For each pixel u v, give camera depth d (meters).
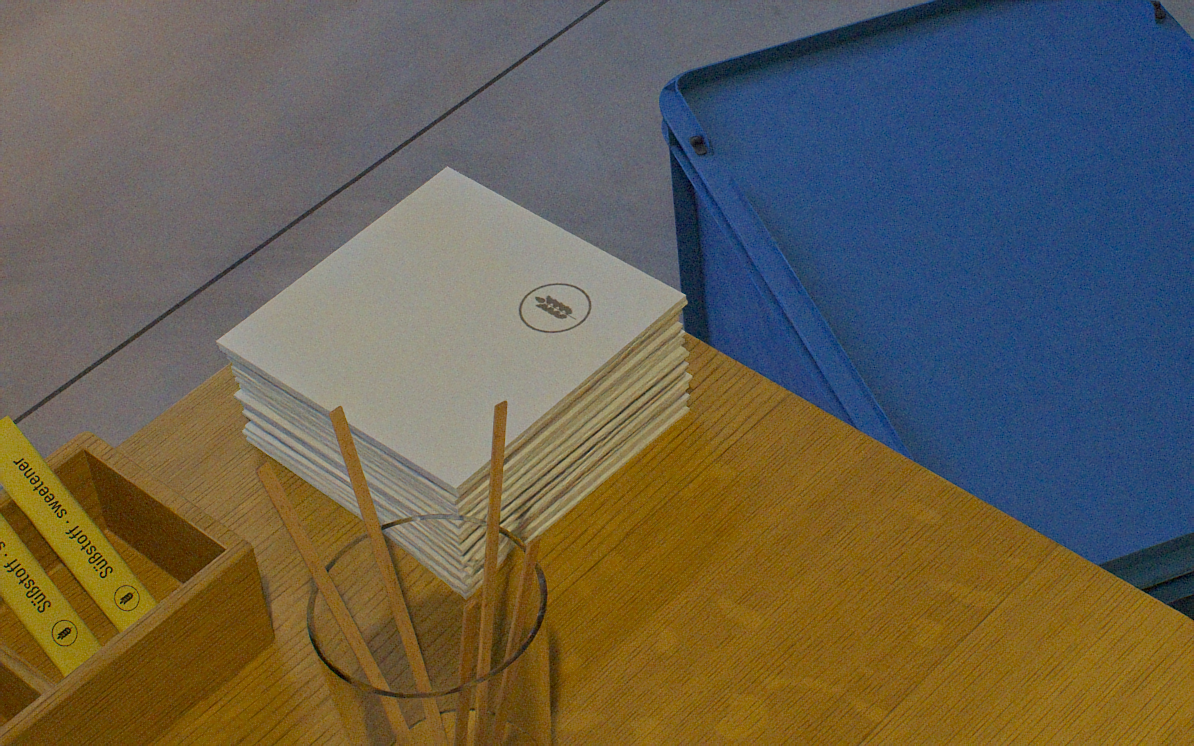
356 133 2.582
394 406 0.963
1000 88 2.078
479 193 1.046
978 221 1.967
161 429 1.042
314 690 0.944
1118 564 1.712
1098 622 0.946
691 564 0.976
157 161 2.568
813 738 0.916
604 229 2.460
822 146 2.039
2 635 0.962
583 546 0.986
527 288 1.005
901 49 2.120
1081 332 1.877
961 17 2.146
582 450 0.985
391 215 1.039
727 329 2.157
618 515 0.996
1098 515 1.752
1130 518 1.748
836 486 1.000
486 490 0.952
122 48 2.701
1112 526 1.744
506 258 1.018
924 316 1.897
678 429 1.026
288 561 0.989
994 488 1.774
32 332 2.402
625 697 0.934
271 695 0.943
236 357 0.991
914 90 2.082
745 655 0.944
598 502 1.001
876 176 2.010
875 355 1.871
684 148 2.049
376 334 0.991
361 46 2.681
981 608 0.954
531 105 2.598
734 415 1.030
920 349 1.873
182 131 2.599
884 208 1.983
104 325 2.404
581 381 0.967
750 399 1.036
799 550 0.978
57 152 2.586
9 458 0.952
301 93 2.632
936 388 1.845
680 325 1.003
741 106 2.079
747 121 2.066
